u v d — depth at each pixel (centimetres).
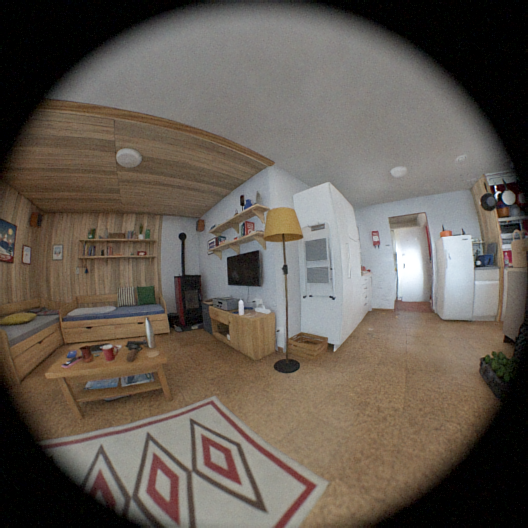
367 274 251.5
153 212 286.2
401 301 325.9
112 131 72.5
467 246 108.4
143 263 284.0
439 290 169.9
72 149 63.9
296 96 75.6
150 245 287.7
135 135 89.8
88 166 96.6
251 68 51.4
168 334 238.0
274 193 182.3
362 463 31.1
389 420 49.4
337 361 139.6
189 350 185.5
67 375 39.8
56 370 36.5
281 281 180.8
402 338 144.8
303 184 227.6
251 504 21.4
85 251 184.0
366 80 45.9
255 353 163.0
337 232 161.1
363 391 84.4
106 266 227.5
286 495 24.6
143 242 283.5
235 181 224.1
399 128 78.3
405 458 23.5
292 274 192.3
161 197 233.2
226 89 68.2
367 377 99.6
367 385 89.6
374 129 92.3
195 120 95.8
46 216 125.3
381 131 91.5
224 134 121.8
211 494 24.5
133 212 260.2
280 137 130.3
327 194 163.8
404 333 155.6
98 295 211.1
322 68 46.5
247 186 222.5
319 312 181.2
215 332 241.1
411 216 301.0
